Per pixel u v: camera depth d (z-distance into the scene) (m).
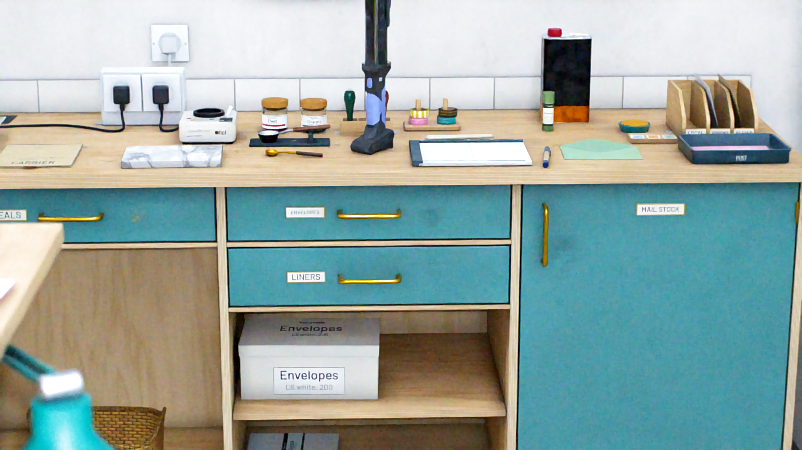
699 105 3.708
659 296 3.533
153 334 4.077
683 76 3.957
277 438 4.040
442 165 3.433
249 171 3.397
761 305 3.547
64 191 3.423
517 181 3.417
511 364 3.562
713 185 3.471
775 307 3.550
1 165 3.423
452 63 3.934
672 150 3.574
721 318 3.552
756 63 3.962
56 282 4.031
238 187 3.434
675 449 3.630
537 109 3.965
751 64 3.962
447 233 3.478
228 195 3.438
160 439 3.780
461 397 3.684
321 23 3.896
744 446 3.634
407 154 3.537
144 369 4.100
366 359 3.646
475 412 3.621
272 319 3.796
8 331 1.495
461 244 3.485
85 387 4.107
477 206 3.464
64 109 3.920
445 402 3.656
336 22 3.897
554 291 3.521
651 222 3.488
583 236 3.491
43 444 1.364
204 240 3.462
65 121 3.835
